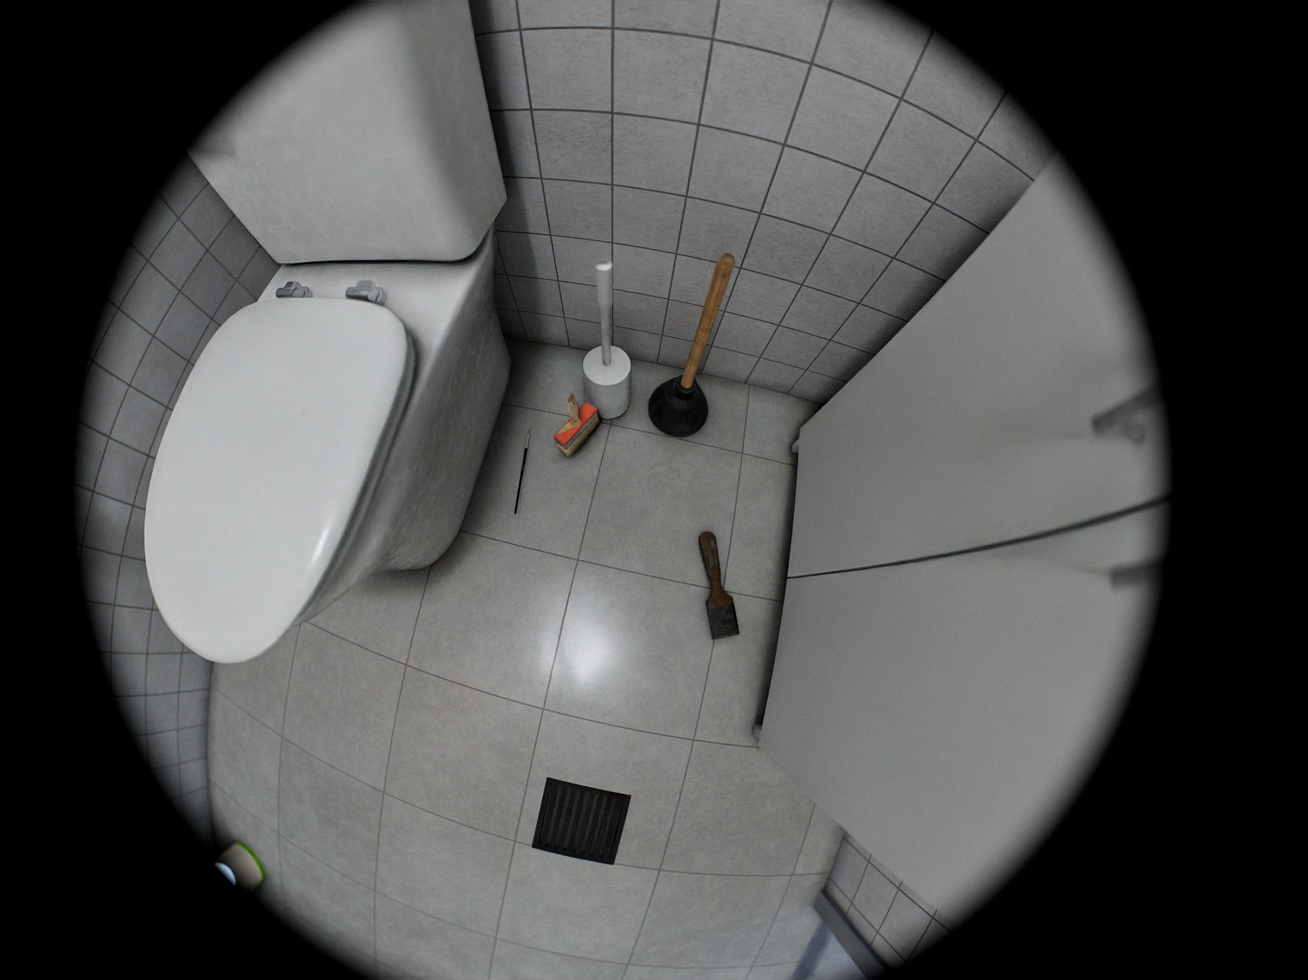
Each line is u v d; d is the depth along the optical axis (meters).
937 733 0.241
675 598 0.729
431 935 0.490
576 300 0.718
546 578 0.735
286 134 0.224
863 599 0.418
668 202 0.472
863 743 0.332
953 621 0.268
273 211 0.328
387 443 0.353
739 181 0.415
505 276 0.682
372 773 0.606
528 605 0.719
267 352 0.346
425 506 0.556
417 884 0.535
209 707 0.601
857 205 0.391
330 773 0.596
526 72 0.311
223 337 0.358
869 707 0.345
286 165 0.264
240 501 0.297
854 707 0.371
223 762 0.562
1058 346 0.185
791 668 0.552
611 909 0.542
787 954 0.488
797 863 0.570
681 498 0.785
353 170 0.285
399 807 0.589
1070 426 0.176
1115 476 0.133
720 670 0.692
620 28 0.252
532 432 0.818
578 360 0.871
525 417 0.828
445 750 0.633
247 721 0.606
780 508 0.783
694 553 0.754
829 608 0.492
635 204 0.486
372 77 0.188
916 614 0.319
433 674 0.675
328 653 0.672
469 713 0.657
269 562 0.284
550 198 0.498
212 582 0.273
